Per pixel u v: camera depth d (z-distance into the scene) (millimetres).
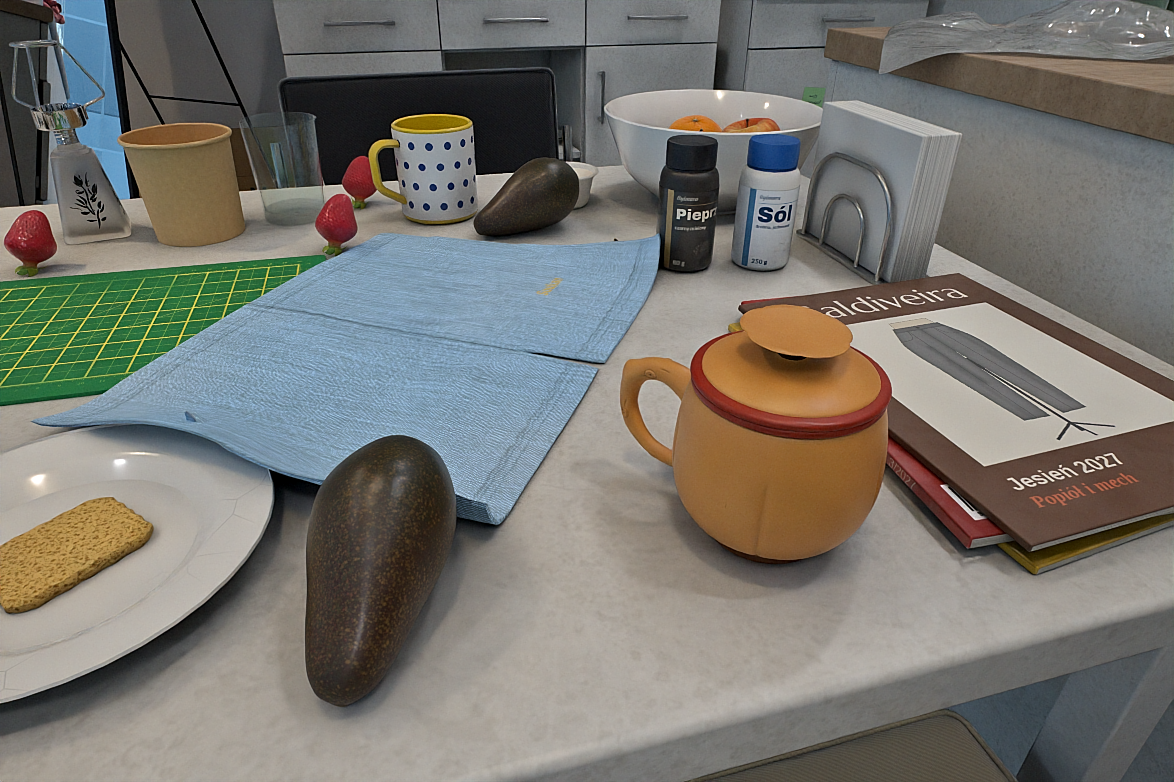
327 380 500
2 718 287
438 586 347
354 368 515
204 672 306
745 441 313
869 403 314
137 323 573
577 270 670
